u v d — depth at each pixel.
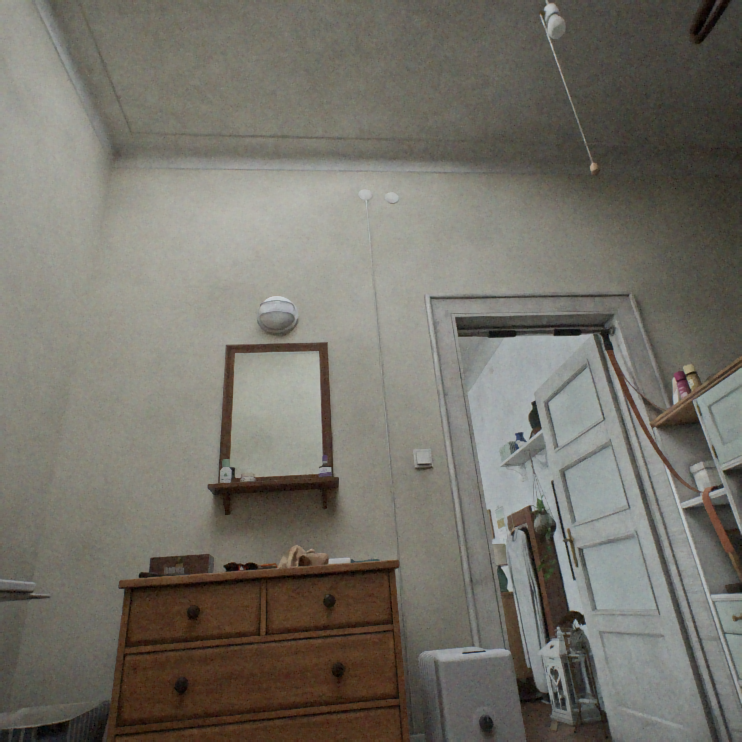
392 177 2.963
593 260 2.830
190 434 2.206
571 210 2.978
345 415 2.307
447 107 2.752
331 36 2.365
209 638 1.486
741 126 3.018
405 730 1.428
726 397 1.855
